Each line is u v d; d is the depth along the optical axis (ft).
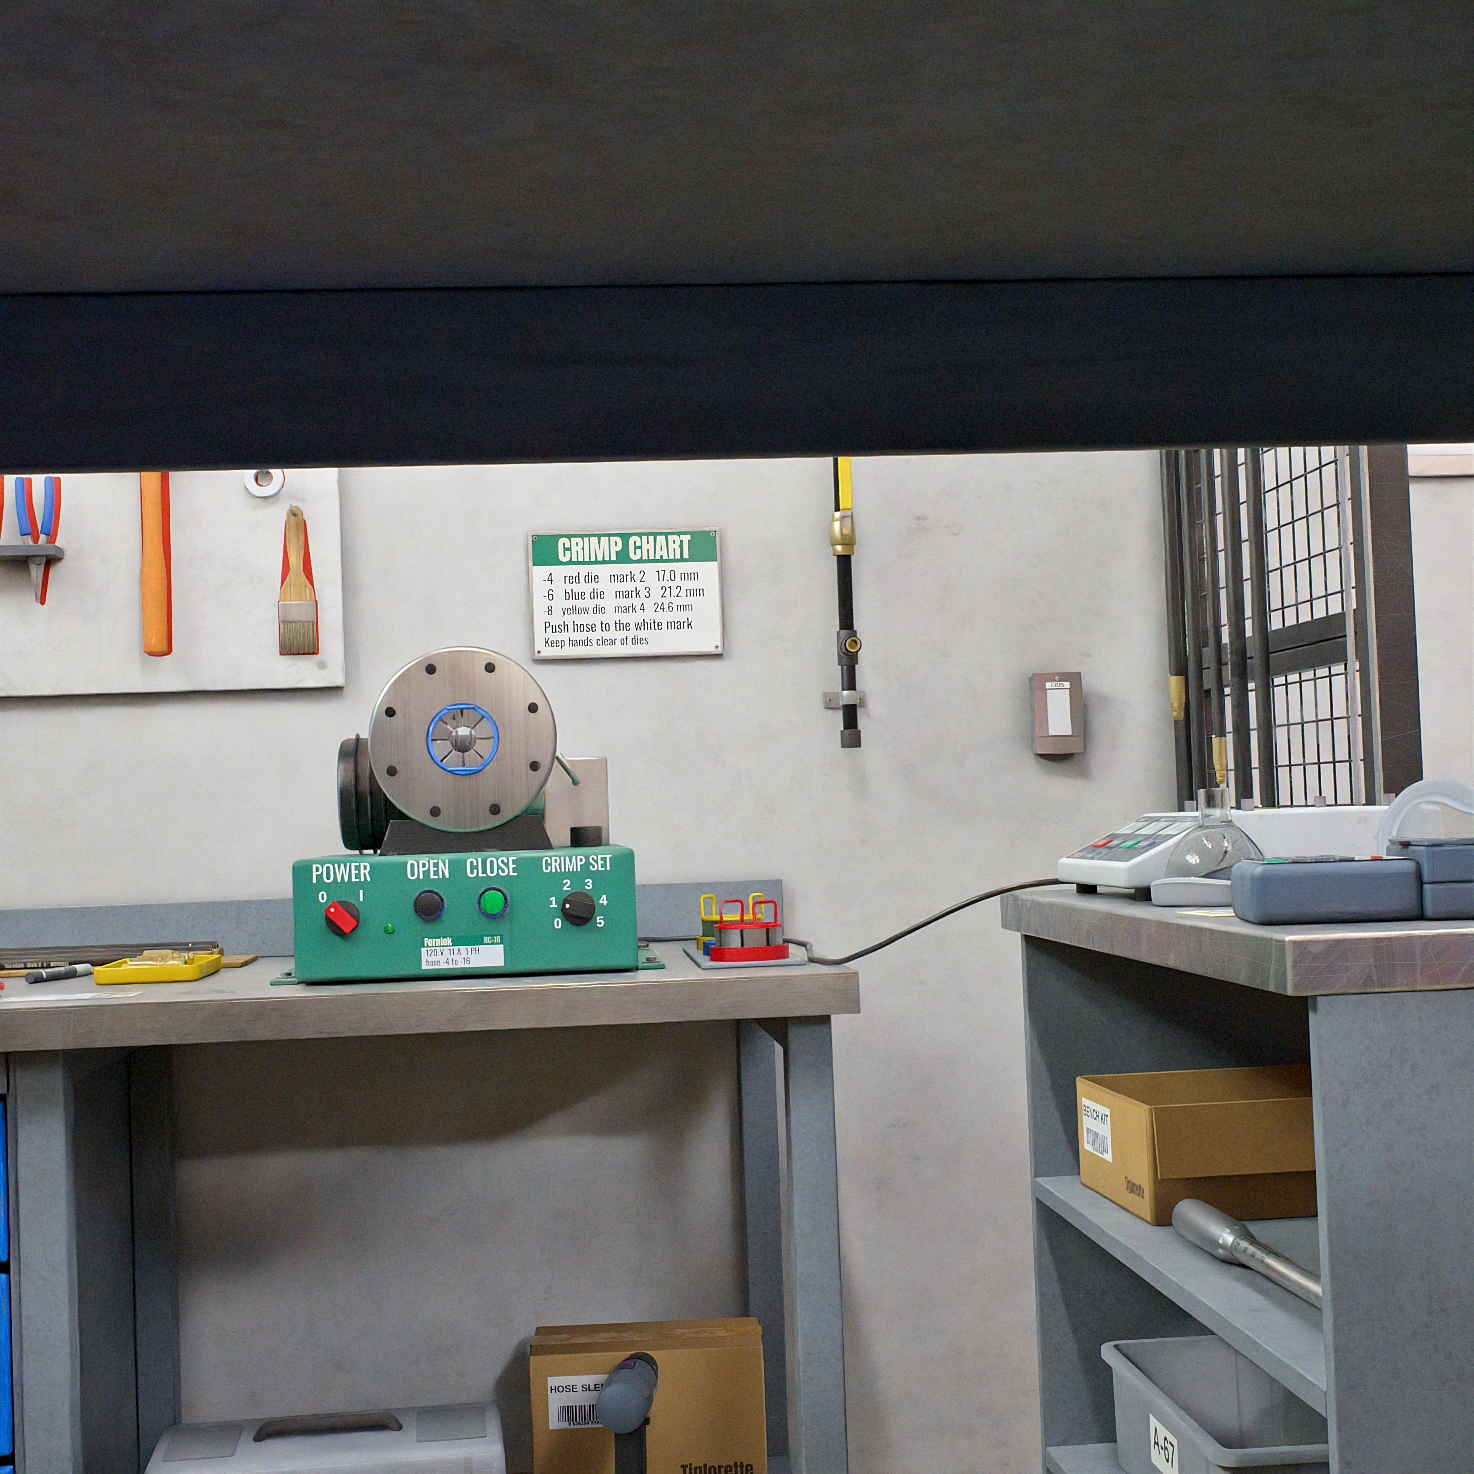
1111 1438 7.476
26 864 9.775
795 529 10.141
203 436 1.107
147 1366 9.481
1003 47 0.797
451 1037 9.908
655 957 8.178
